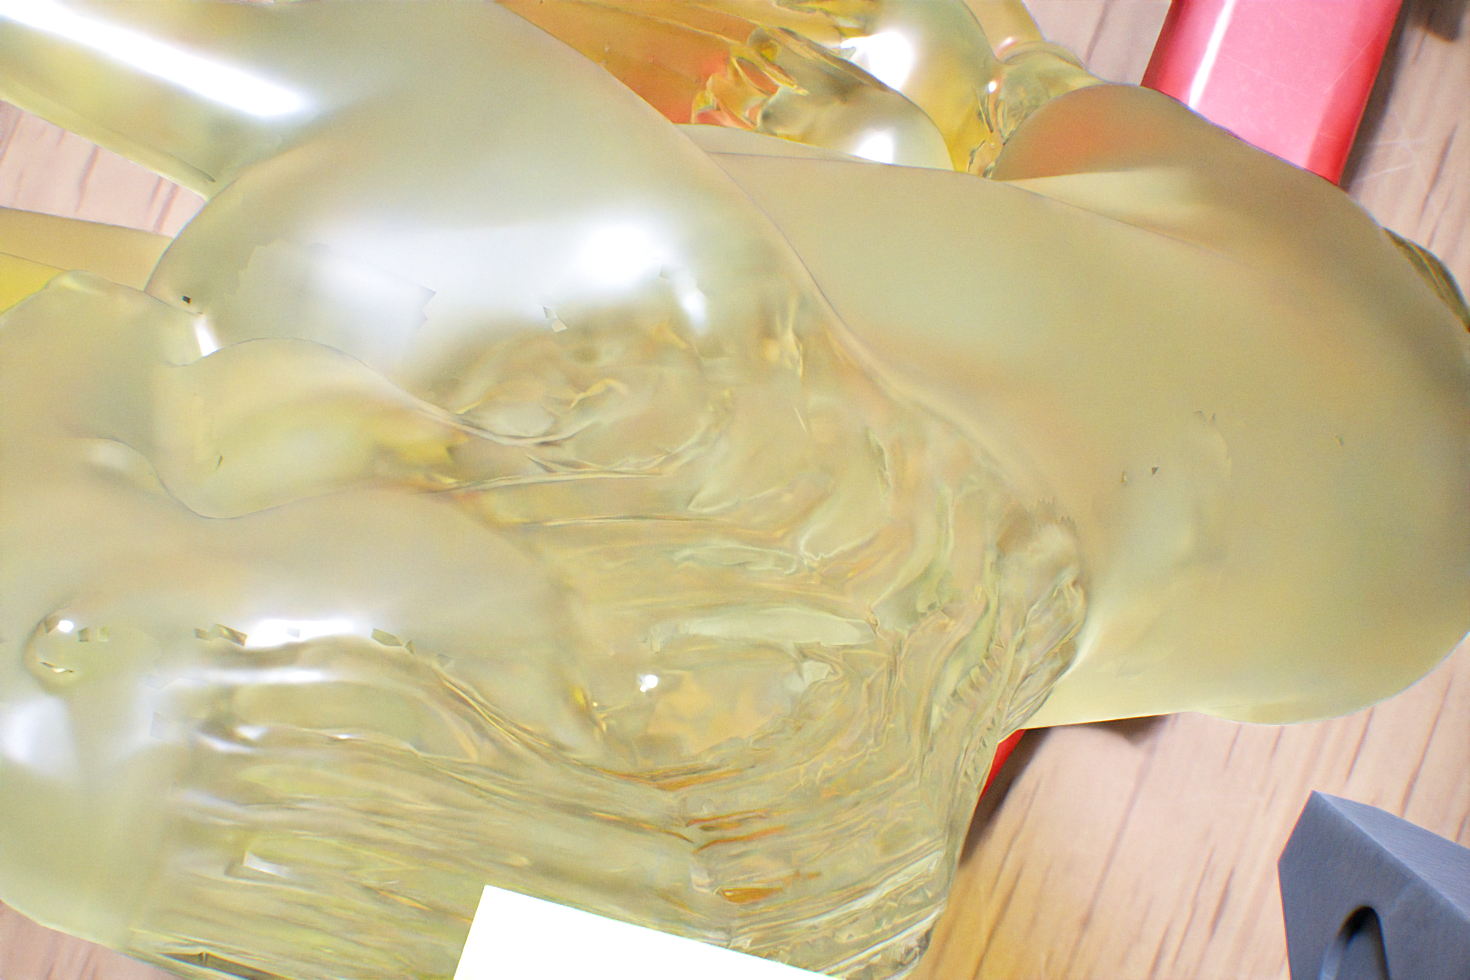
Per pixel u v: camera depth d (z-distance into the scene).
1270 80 0.344
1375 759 0.360
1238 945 0.357
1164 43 0.353
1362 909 0.168
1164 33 0.357
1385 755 0.360
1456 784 0.361
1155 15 0.369
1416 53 0.370
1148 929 0.357
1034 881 0.356
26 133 0.359
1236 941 0.357
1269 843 0.358
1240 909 0.357
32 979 0.348
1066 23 0.368
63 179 0.359
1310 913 0.175
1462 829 0.360
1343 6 0.345
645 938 0.085
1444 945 0.156
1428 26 0.371
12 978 0.348
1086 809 0.358
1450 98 0.370
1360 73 0.345
